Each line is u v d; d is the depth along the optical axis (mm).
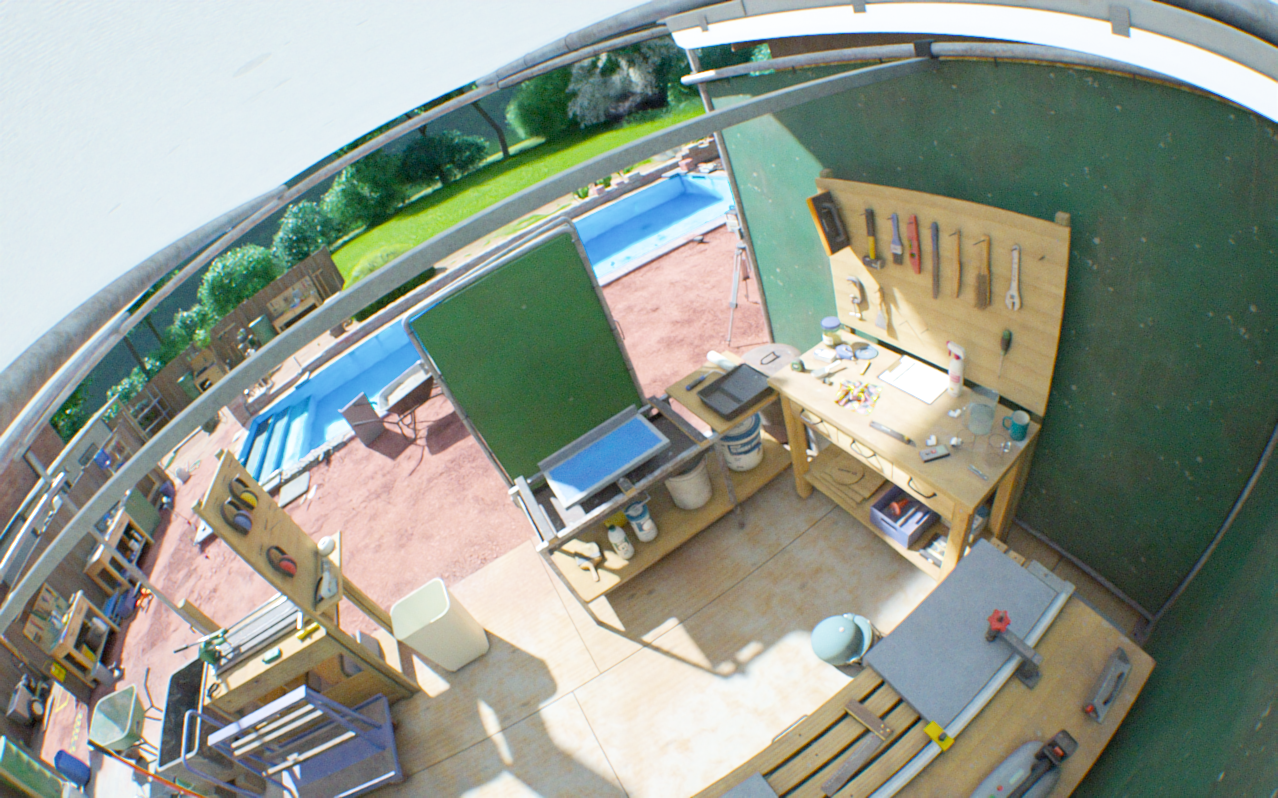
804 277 2749
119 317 1639
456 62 736
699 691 2200
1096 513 1516
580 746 2156
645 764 1989
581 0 552
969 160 1391
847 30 511
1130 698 770
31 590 654
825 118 1887
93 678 3599
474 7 331
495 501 3878
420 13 268
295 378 8806
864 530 2536
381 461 5054
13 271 123
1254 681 246
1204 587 812
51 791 1755
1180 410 978
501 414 2742
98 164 128
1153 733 567
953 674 1127
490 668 2687
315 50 221
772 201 2591
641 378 4474
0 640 3404
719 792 1165
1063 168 1057
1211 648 518
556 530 2471
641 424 2620
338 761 2172
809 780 1100
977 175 1399
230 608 3987
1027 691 989
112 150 130
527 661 2654
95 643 3917
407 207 29426
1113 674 853
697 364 4337
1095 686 853
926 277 1782
